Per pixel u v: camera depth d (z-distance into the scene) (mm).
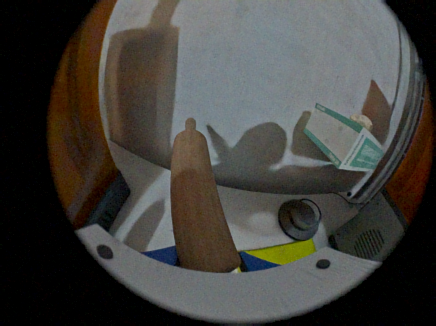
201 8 152
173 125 280
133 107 252
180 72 223
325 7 126
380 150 119
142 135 294
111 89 216
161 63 208
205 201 66
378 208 81
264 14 164
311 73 221
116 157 221
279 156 322
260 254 149
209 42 196
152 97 244
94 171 91
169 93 243
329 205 305
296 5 141
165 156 327
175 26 168
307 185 393
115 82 209
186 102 255
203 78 232
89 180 70
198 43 196
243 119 274
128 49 171
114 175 122
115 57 170
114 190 112
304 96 247
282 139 297
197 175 81
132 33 149
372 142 105
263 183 373
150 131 288
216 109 263
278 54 208
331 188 428
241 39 195
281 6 149
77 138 67
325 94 241
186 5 142
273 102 256
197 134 122
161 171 274
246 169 342
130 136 296
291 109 262
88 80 170
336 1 100
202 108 262
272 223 232
